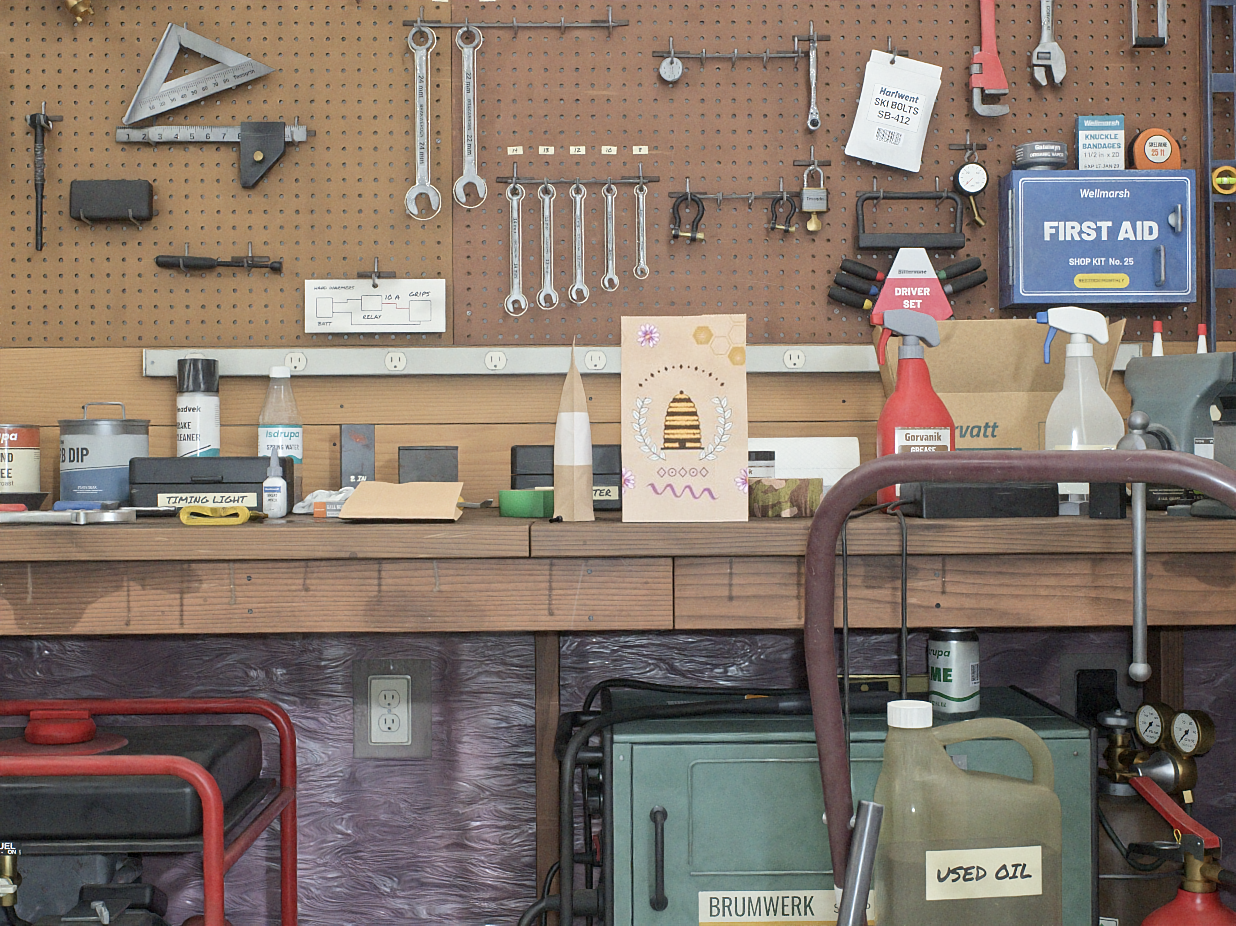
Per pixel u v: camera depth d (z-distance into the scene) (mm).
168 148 2605
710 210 2620
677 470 1956
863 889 1267
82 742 2152
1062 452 1105
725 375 1954
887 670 2638
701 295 2619
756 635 2631
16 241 2601
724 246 2620
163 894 2271
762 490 2105
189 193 2606
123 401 2605
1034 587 1932
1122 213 2535
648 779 2035
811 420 2623
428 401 2613
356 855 2623
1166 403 1857
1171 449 1835
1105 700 2582
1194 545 1913
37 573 1912
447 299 2612
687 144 2619
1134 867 2125
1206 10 2582
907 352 2204
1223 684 2644
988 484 2048
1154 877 2202
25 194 2601
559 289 2615
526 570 1922
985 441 2319
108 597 1914
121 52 2604
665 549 1902
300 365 2579
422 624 1920
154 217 2605
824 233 2623
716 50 2620
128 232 2604
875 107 2583
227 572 1916
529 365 2587
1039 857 1677
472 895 2623
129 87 2604
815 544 1214
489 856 2621
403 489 2143
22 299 2601
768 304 2621
